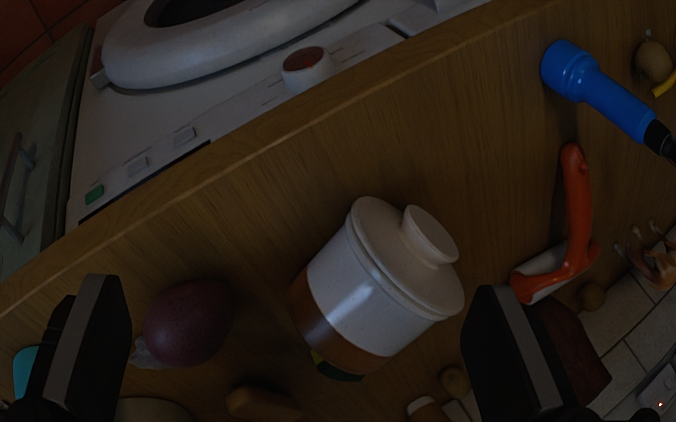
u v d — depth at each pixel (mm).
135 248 312
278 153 312
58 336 83
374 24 458
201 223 322
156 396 427
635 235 676
